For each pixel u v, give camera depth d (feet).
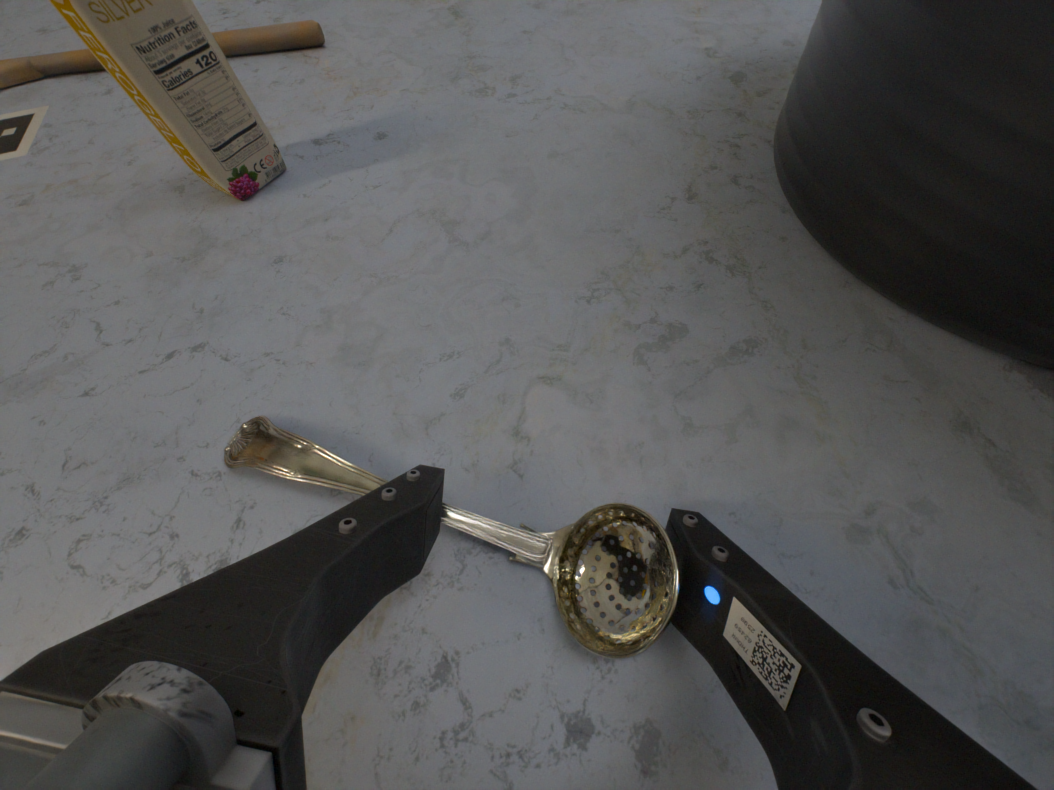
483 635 0.402
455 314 0.596
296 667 0.226
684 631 0.336
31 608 0.431
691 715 0.366
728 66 0.896
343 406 0.531
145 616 0.207
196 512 0.473
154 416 0.536
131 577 0.442
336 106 0.884
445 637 0.403
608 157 0.759
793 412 0.501
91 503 0.483
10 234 0.725
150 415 0.537
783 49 0.922
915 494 0.449
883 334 0.550
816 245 0.632
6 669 0.405
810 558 0.423
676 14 1.026
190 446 0.513
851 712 0.208
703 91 0.853
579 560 0.431
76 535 0.466
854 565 0.418
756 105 0.820
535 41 0.989
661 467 0.475
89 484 0.494
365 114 0.864
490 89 0.892
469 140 0.804
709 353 0.547
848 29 0.483
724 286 0.601
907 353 0.534
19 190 0.786
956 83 0.384
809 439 0.484
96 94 0.954
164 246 0.693
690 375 0.532
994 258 0.431
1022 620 0.390
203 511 0.473
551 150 0.777
